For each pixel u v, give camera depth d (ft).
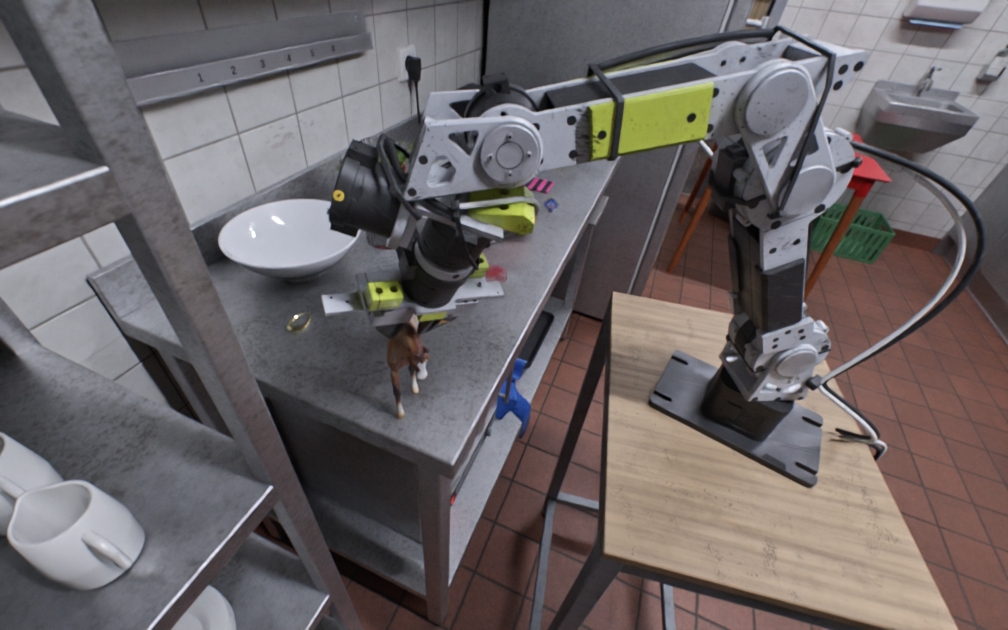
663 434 1.876
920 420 5.835
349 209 1.093
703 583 1.471
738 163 1.149
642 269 5.956
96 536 1.131
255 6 2.469
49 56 0.655
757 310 1.462
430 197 1.054
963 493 5.046
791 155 1.054
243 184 2.751
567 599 1.985
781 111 0.973
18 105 1.703
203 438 1.626
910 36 7.758
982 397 6.257
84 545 1.144
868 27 7.894
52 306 2.009
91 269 2.110
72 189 0.729
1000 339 7.333
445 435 1.868
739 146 1.161
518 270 2.846
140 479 1.493
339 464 3.227
